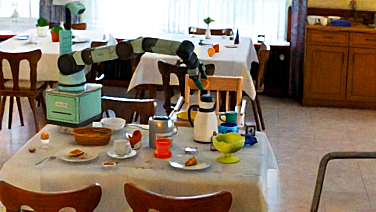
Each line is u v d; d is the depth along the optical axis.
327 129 6.770
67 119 3.789
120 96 7.805
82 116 3.797
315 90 7.514
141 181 3.282
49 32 7.222
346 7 7.750
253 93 5.928
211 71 5.475
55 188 3.334
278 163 5.792
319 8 7.749
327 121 7.042
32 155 3.500
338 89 7.482
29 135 6.337
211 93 8.042
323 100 7.581
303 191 5.198
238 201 3.243
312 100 7.595
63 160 3.445
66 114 3.784
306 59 7.445
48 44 6.540
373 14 7.703
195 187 3.255
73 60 3.744
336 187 5.285
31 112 7.081
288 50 7.926
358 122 7.033
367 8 7.725
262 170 3.401
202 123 3.732
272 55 7.777
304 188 5.257
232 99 6.126
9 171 3.348
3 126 6.581
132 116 6.463
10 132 6.405
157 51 3.546
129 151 3.470
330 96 7.509
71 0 7.829
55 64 6.154
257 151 3.664
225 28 7.298
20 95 6.060
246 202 3.238
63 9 7.925
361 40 7.327
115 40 7.371
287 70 7.983
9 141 6.147
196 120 3.755
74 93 3.744
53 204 2.909
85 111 3.821
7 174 3.351
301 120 7.055
